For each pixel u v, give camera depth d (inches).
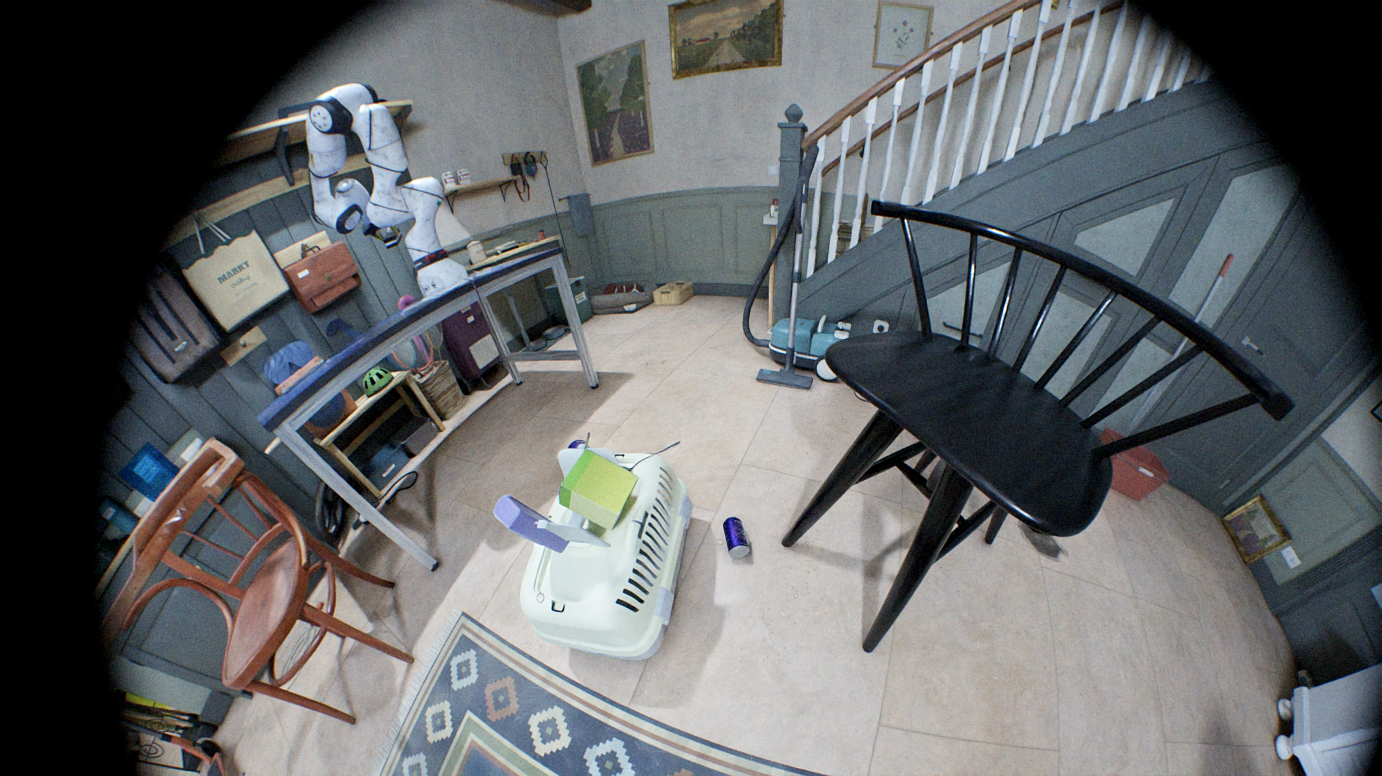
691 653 31.35
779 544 38.72
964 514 41.73
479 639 30.52
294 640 26.01
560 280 40.95
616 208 76.75
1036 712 25.93
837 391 58.80
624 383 61.34
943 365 23.69
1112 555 37.49
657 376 62.40
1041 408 21.17
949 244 40.49
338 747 19.64
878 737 26.41
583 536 22.44
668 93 44.22
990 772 23.18
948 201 34.43
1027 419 19.80
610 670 30.00
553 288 77.73
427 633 30.38
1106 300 15.54
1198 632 27.66
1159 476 38.46
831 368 22.14
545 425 54.05
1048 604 33.30
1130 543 38.94
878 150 49.04
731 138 54.49
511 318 72.97
